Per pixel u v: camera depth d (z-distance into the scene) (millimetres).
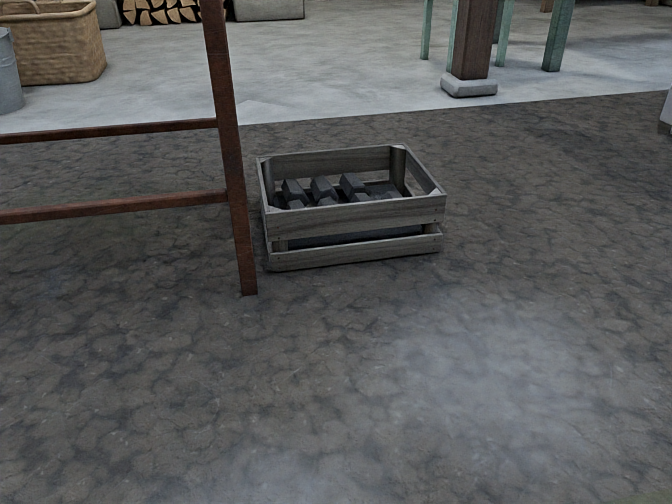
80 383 808
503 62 2322
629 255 1076
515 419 738
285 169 1214
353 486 657
